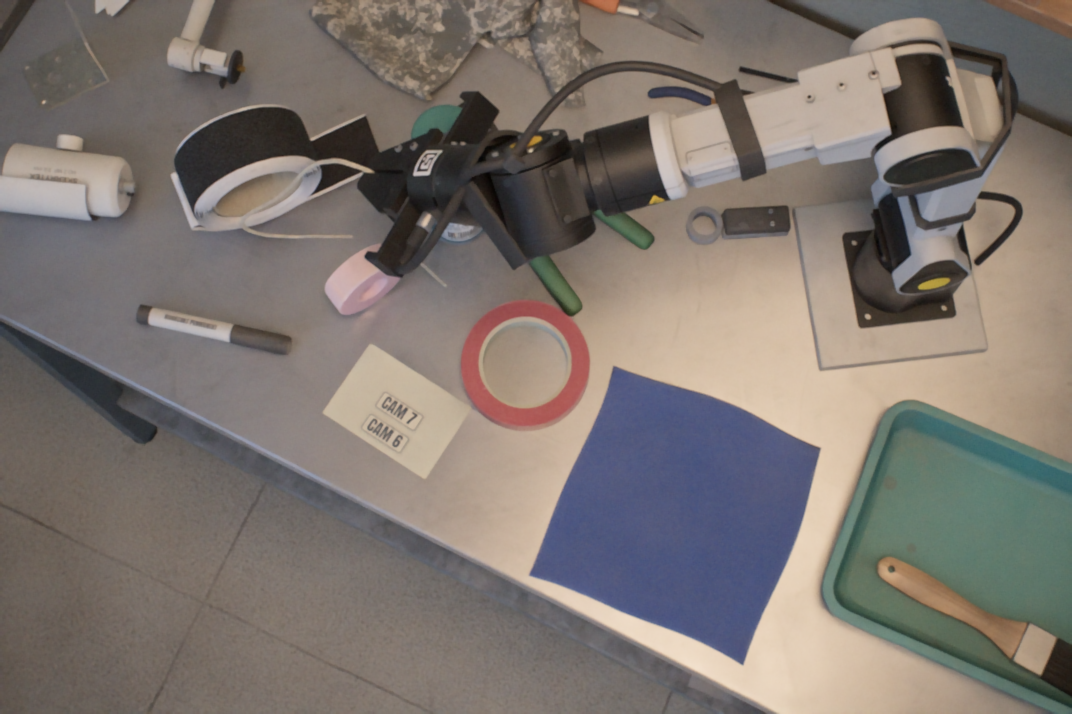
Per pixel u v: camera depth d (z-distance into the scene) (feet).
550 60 4.707
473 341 4.425
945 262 3.940
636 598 4.253
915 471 4.376
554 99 3.245
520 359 4.477
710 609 4.249
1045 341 4.514
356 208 4.616
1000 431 4.429
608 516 4.327
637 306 4.532
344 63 4.763
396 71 4.690
